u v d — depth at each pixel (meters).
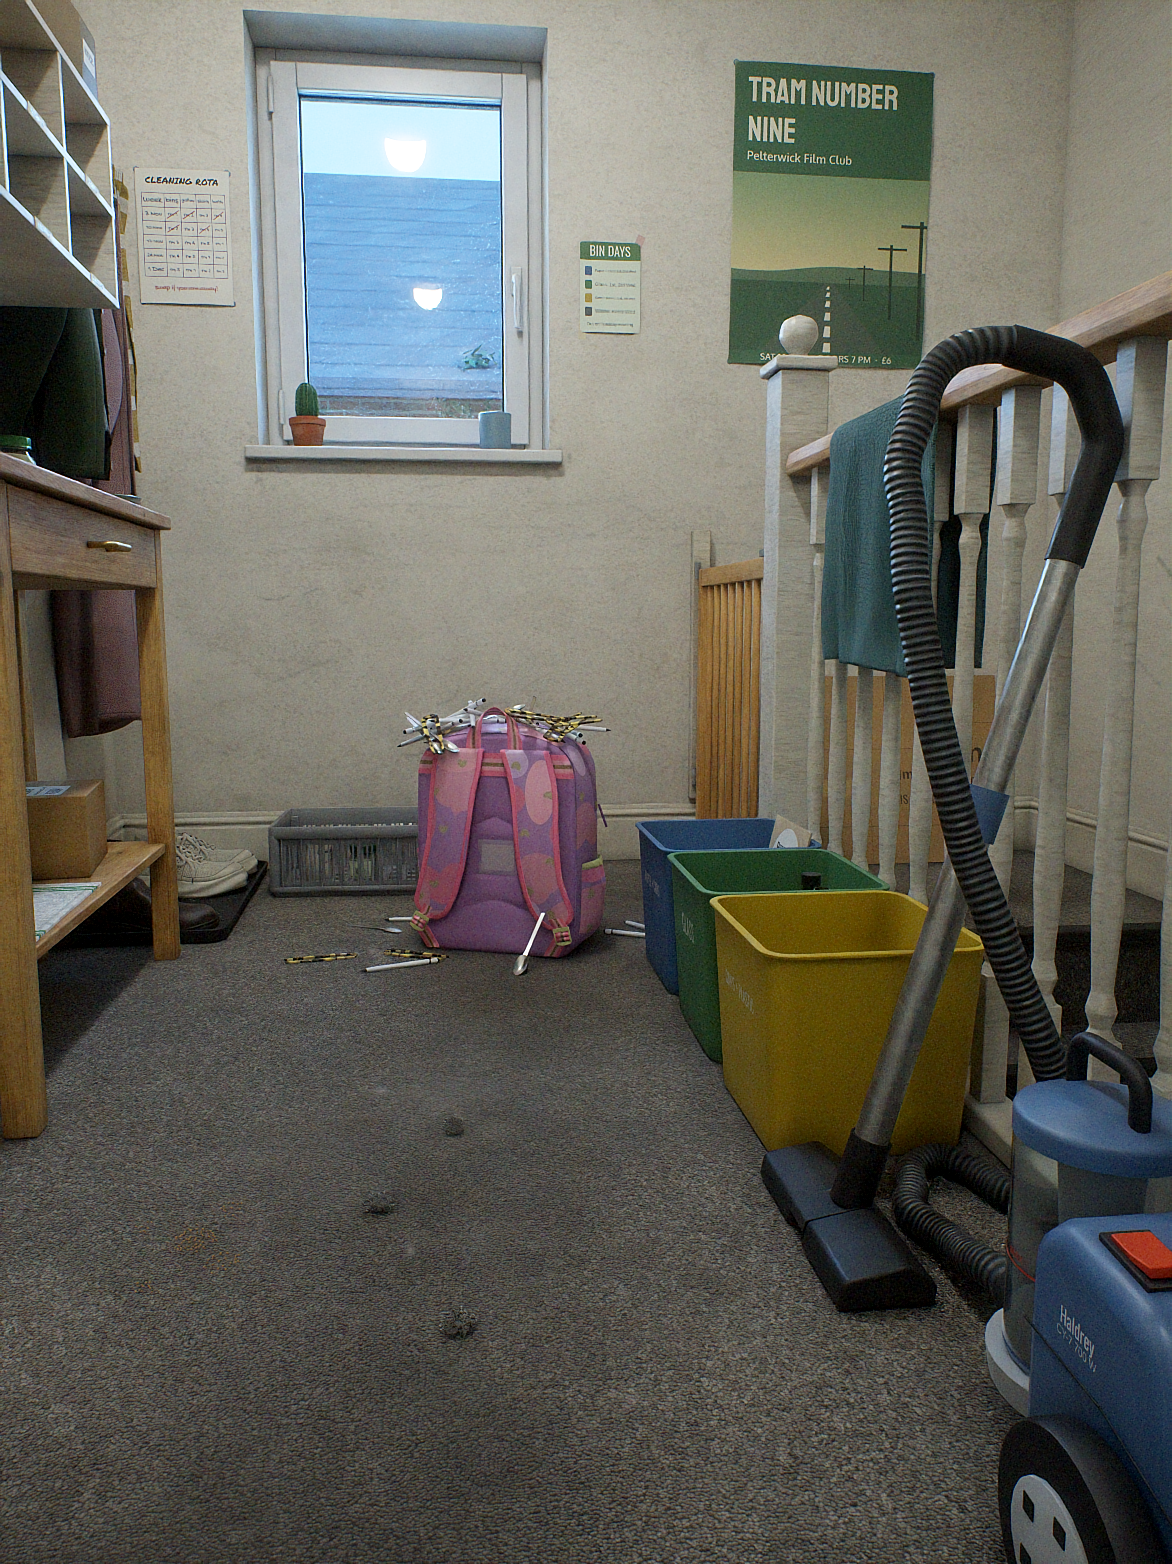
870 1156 1.133
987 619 3.042
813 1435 0.878
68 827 1.784
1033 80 2.869
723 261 2.838
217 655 2.821
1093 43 2.777
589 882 2.113
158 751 2.058
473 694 2.908
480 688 2.908
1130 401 1.070
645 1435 0.878
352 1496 0.817
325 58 2.826
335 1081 1.555
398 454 2.779
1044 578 1.093
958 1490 0.822
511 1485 0.828
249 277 2.714
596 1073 1.582
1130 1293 0.658
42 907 1.597
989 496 1.452
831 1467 0.845
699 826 2.134
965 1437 0.876
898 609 1.025
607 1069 1.596
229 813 2.866
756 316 2.861
